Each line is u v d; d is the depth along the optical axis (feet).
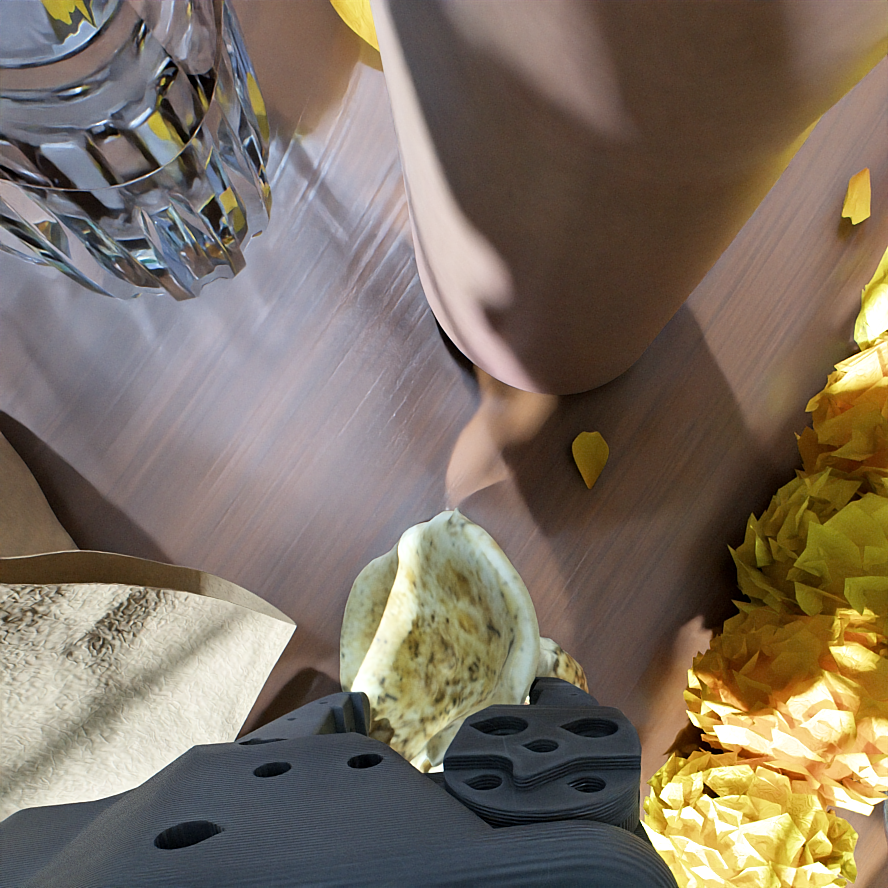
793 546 0.484
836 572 0.463
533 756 0.205
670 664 0.575
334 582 0.511
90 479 0.472
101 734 0.369
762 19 0.180
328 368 0.495
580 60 0.206
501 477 0.529
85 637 0.330
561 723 0.231
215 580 0.418
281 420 0.492
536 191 0.283
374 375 0.502
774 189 0.553
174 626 0.358
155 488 0.480
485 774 0.206
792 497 0.499
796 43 0.189
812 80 0.208
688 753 0.587
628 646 0.566
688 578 0.571
